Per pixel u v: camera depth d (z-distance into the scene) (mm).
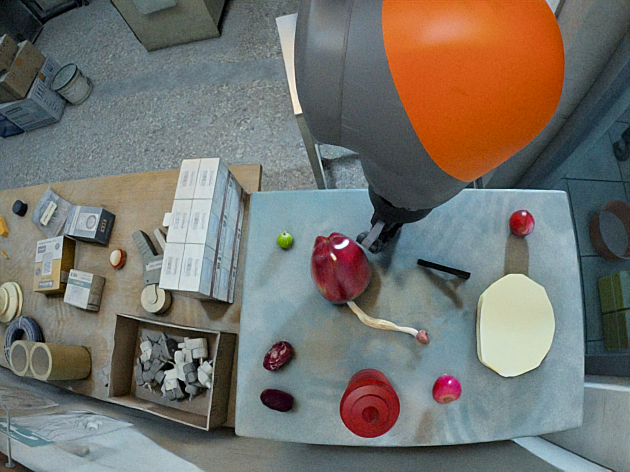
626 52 423
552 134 753
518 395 410
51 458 375
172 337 782
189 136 1910
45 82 1992
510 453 528
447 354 444
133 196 918
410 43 156
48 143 2140
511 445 574
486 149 179
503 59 138
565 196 477
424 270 482
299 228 527
